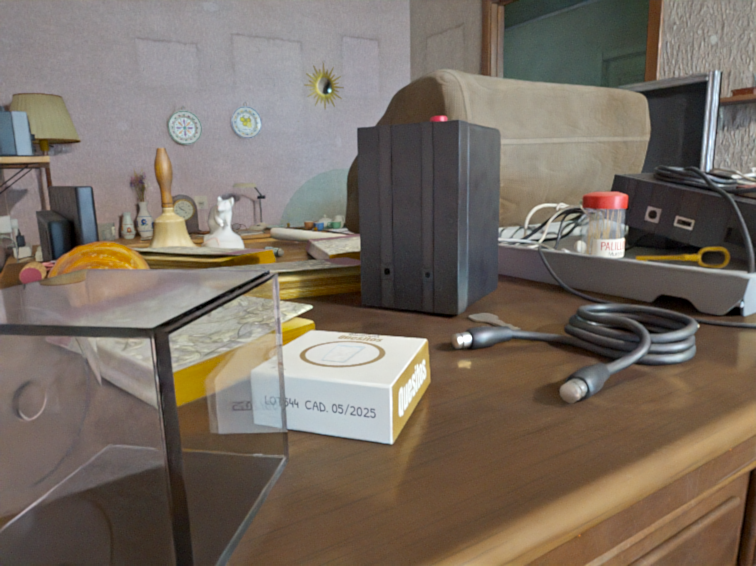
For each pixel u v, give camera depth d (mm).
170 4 3024
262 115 3403
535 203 803
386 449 215
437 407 253
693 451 214
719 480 269
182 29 3078
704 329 365
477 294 438
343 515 173
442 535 163
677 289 419
